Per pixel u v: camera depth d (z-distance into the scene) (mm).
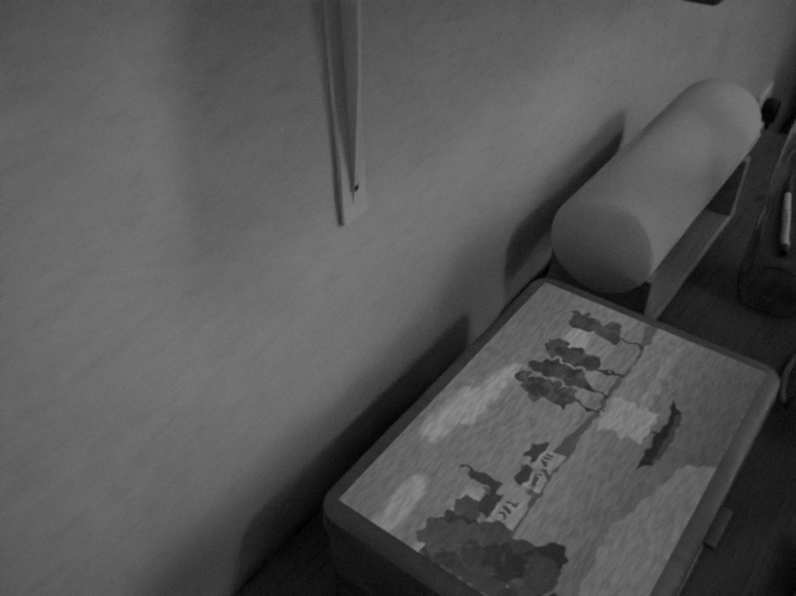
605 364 501
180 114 319
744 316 687
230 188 360
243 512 478
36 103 266
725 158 677
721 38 975
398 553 398
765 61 1254
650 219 581
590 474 433
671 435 454
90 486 360
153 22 292
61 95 273
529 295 557
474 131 534
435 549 398
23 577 347
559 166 689
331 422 526
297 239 416
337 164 417
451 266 586
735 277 731
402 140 464
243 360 418
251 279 398
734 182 770
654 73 808
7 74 254
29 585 352
